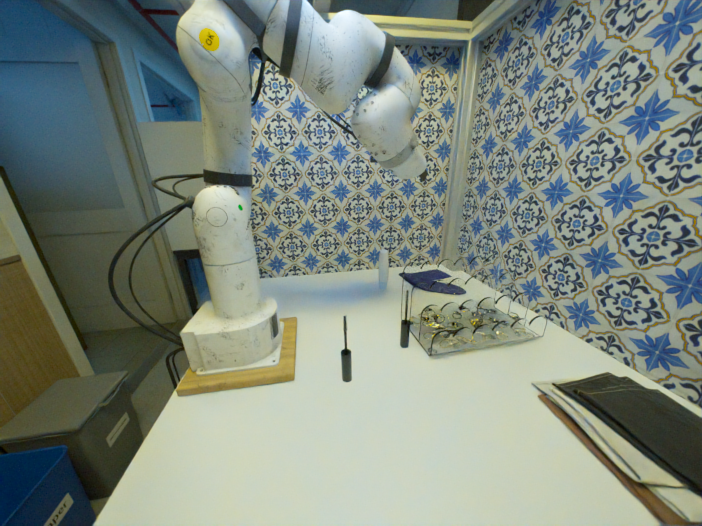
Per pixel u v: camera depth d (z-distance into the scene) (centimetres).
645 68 34.1
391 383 37.7
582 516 22.2
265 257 77.8
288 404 34.8
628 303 38.4
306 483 25.5
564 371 38.6
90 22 134.8
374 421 31.9
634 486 23.6
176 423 32.4
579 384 35.2
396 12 182.5
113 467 95.1
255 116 64.7
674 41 31.1
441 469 26.3
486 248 69.1
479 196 70.1
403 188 77.1
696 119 30.0
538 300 54.2
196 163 161.9
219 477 26.3
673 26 31.1
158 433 31.2
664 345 34.7
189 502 24.2
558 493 23.9
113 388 96.6
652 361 36.1
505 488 24.5
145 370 162.4
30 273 95.7
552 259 50.3
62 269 187.9
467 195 75.3
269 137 66.8
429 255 86.5
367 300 63.4
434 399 34.7
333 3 170.8
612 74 37.9
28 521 65.3
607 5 37.6
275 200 72.5
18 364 89.5
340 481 25.6
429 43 63.9
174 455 28.6
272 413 33.5
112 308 203.3
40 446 81.0
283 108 65.0
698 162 30.2
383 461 27.3
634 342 38.1
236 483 25.7
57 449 77.9
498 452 27.7
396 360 42.4
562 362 40.5
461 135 70.6
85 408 87.1
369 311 58.2
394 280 75.0
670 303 33.7
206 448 29.3
